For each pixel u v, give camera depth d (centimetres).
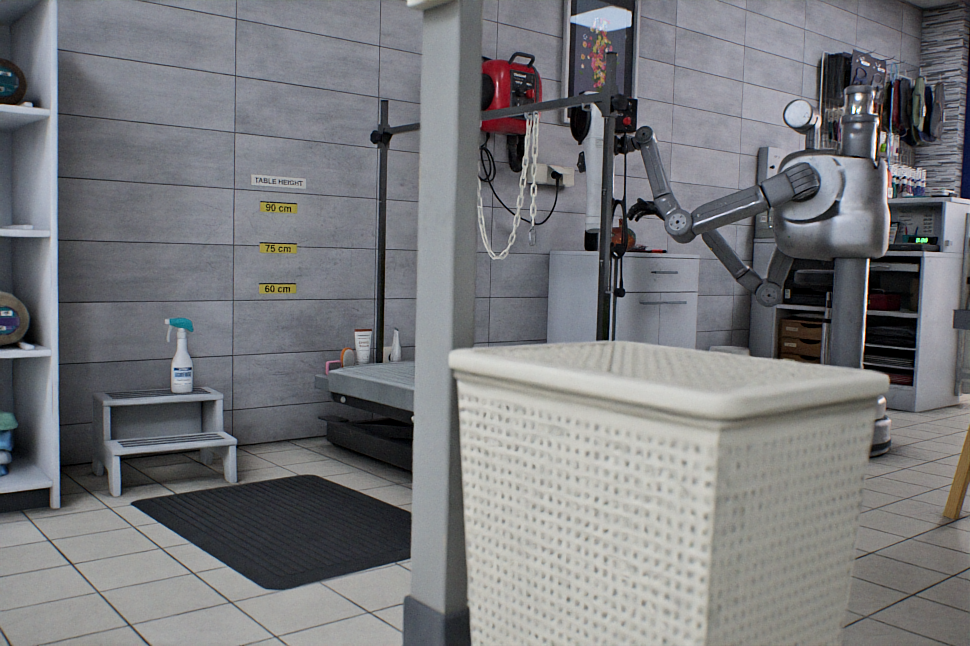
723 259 396.2
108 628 169.7
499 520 114.8
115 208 297.0
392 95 361.1
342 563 207.3
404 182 367.9
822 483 101.1
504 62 370.1
